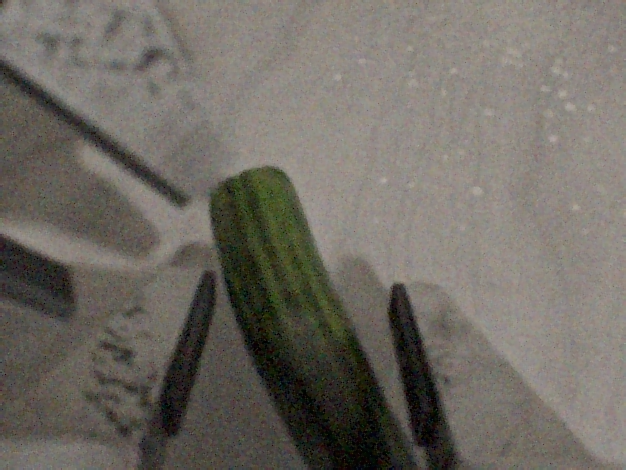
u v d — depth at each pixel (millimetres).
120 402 64
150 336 77
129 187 163
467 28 211
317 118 181
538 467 58
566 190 165
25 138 174
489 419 67
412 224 156
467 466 58
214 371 130
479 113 184
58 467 53
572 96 189
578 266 149
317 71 195
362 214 158
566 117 183
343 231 155
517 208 160
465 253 151
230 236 87
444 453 67
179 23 211
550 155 173
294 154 172
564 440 65
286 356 79
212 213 92
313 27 211
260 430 123
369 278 146
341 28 210
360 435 78
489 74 196
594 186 166
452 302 93
